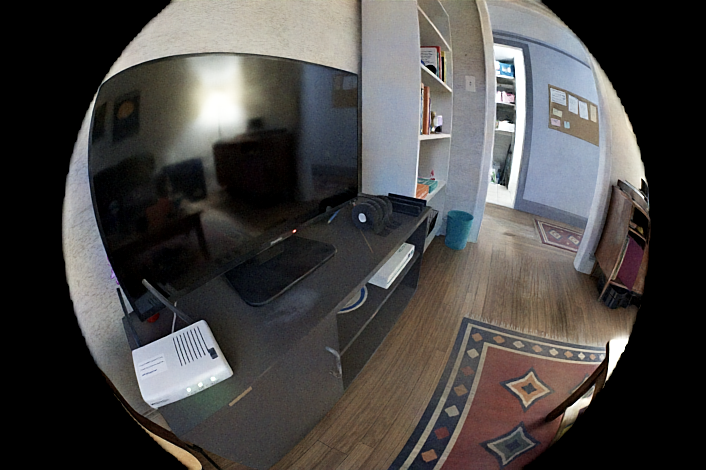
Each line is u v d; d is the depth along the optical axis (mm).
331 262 579
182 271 335
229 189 393
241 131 379
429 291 1227
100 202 175
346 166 699
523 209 2365
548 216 2191
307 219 607
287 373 362
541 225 1993
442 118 1456
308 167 562
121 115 168
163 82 212
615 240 772
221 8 322
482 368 743
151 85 195
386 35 761
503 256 1511
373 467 425
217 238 392
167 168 276
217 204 378
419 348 888
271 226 507
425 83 1157
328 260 581
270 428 340
